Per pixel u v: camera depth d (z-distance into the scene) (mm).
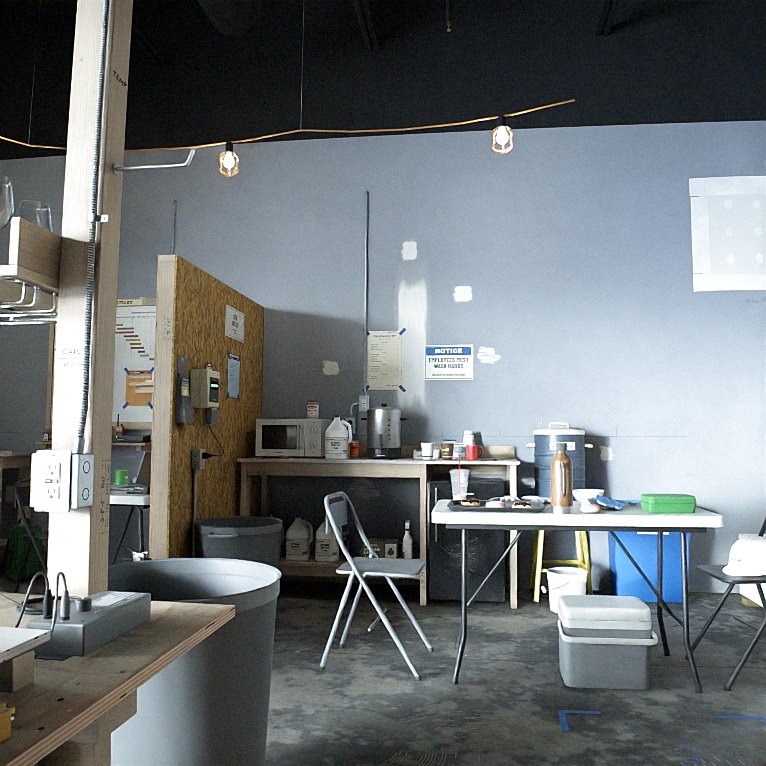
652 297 4783
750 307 4690
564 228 4903
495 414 4861
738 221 4747
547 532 4748
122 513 5165
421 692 2799
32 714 684
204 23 5413
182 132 5357
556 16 5039
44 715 682
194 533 3783
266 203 5215
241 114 5304
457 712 2592
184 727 1541
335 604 4273
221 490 4251
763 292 4686
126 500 3563
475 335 4925
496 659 3220
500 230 4963
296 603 4289
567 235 4897
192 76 5387
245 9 4195
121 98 1428
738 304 4702
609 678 2831
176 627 1015
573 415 4789
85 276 1348
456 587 4229
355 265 5083
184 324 3719
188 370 3769
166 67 5425
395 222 5070
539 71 5021
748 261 4716
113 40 1387
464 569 2973
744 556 2964
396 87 5156
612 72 4949
